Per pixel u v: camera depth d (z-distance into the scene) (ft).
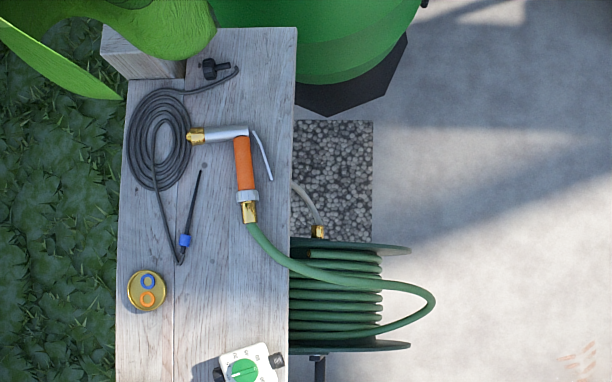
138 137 4.004
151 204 3.973
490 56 7.563
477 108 7.486
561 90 7.517
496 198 7.360
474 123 7.464
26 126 7.991
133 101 4.054
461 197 7.360
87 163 7.872
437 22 7.612
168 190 3.984
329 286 4.842
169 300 3.901
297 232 7.292
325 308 4.818
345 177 7.368
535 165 7.407
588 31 7.610
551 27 7.612
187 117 4.020
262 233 3.872
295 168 7.379
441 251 7.286
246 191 3.867
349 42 5.214
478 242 7.299
